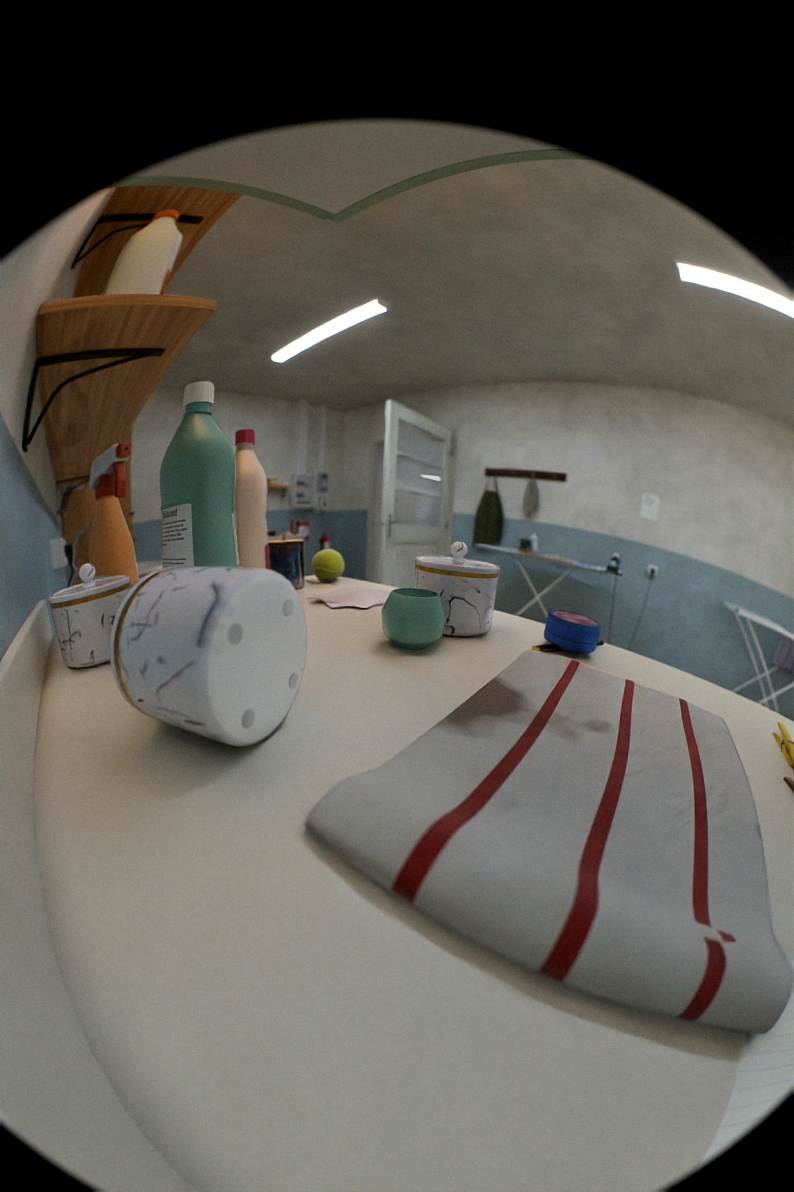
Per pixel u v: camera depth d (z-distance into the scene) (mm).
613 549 2328
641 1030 54
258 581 160
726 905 80
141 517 2551
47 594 486
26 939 51
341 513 4272
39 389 225
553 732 208
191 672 139
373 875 118
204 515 246
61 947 68
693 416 1353
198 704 144
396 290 1101
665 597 2143
